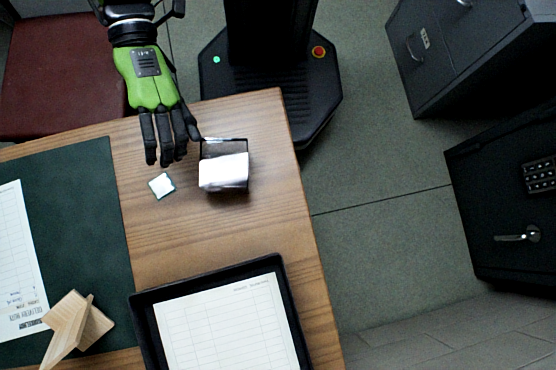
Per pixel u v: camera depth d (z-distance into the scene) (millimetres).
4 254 548
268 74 1138
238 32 969
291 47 1082
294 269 578
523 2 726
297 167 598
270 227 583
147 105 410
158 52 427
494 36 858
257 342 553
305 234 585
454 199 1390
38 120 849
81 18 887
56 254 555
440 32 1088
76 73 869
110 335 546
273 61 1139
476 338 957
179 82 1376
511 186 1044
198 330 549
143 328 528
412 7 1207
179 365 541
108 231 564
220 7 1425
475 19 910
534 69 1054
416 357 947
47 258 553
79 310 513
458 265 1360
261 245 579
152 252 567
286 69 1143
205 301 555
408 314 1326
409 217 1370
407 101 1426
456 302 1343
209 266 570
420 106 1336
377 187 1376
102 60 877
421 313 1330
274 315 559
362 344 1161
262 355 551
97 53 878
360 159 1385
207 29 1410
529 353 769
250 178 591
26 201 561
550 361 697
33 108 851
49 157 572
